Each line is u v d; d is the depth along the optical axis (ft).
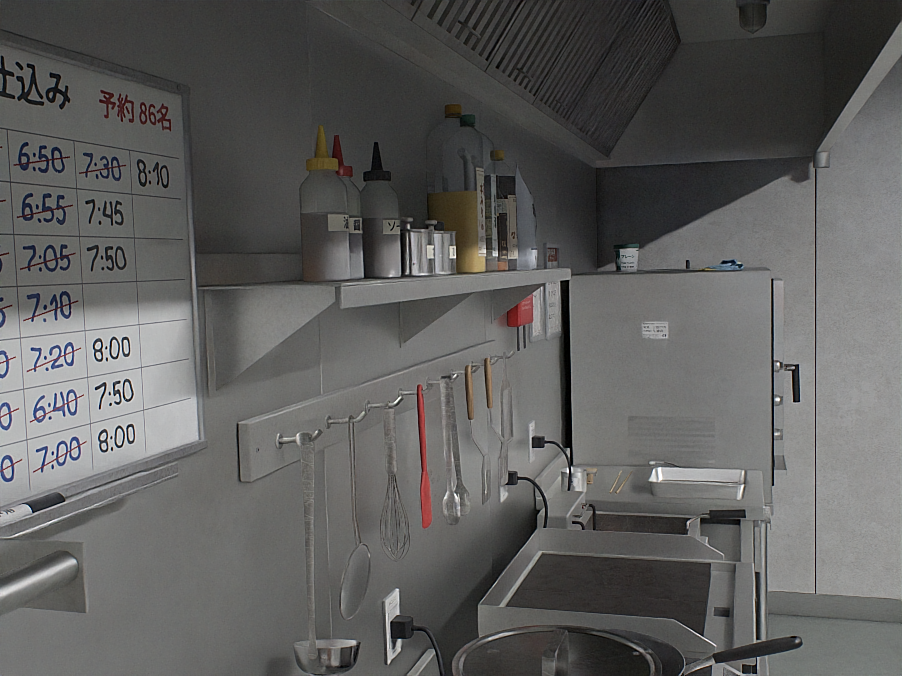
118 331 3.382
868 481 13.438
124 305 3.415
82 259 3.201
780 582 13.885
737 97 13.417
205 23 3.984
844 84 10.391
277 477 4.572
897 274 13.116
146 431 3.536
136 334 3.481
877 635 13.042
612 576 7.773
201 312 3.945
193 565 3.879
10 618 2.919
